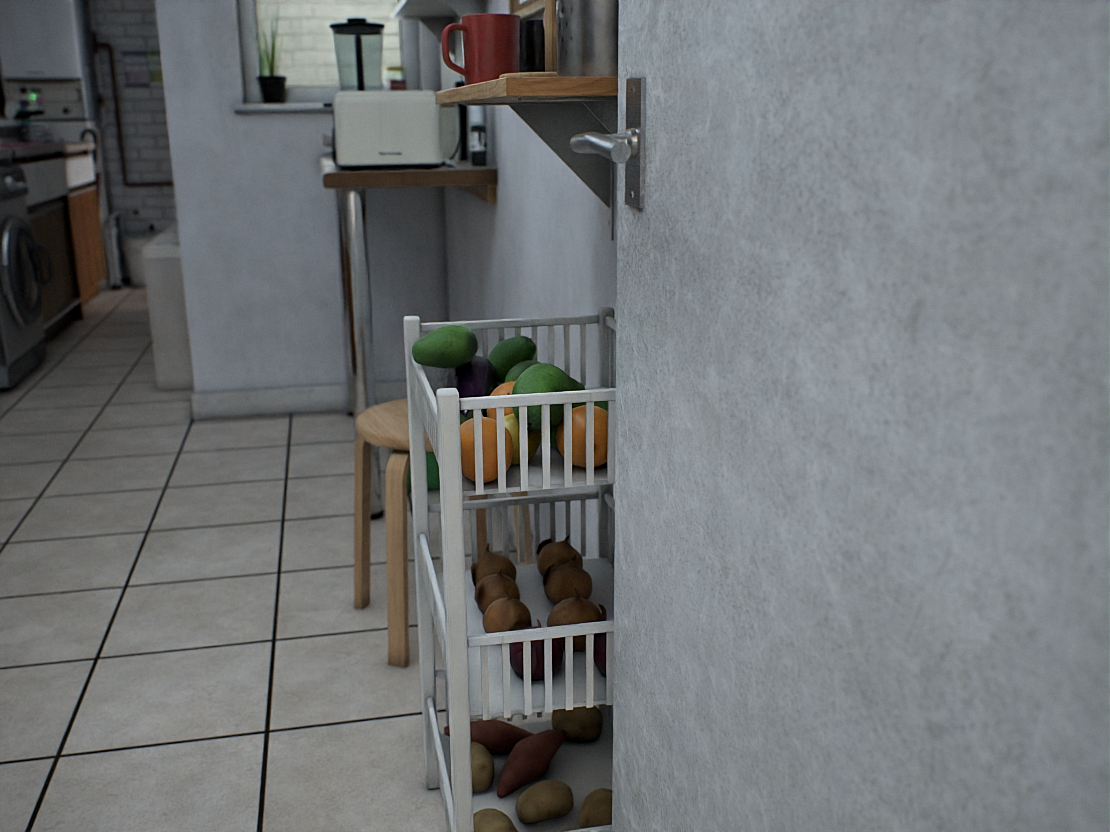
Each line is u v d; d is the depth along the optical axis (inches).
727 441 31.14
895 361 22.14
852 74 22.93
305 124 140.57
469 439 44.01
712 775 34.37
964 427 20.01
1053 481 17.74
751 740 31.04
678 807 37.93
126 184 265.73
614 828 46.63
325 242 145.10
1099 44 16.03
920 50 20.47
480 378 54.83
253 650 83.33
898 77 21.26
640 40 35.84
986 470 19.46
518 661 49.62
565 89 40.11
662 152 34.60
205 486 120.66
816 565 26.26
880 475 23.05
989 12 18.42
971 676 20.37
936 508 21.09
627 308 39.39
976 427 19.66
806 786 27.72
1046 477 17.90
